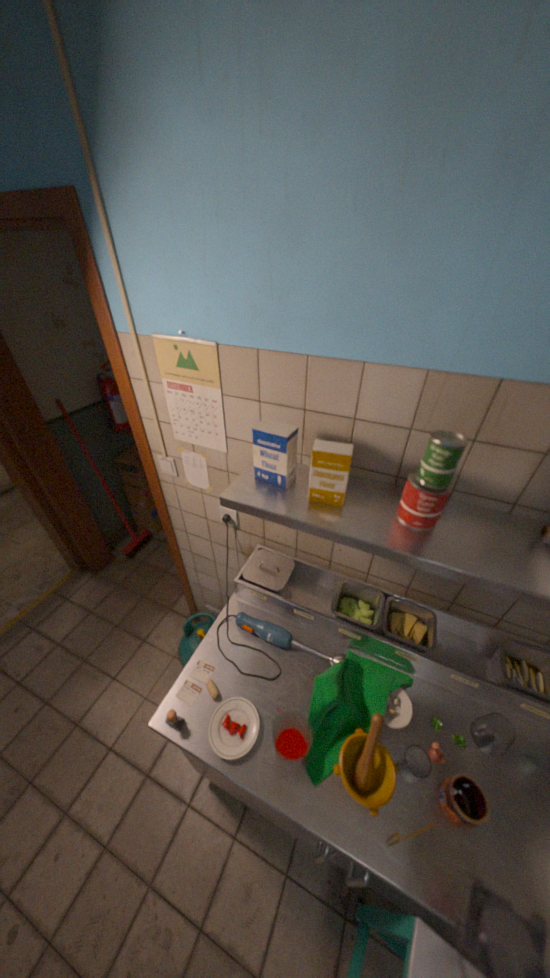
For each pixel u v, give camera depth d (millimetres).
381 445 844
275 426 810
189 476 1266
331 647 1082
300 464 981
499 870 689
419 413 756
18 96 728
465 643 1064
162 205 732
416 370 706
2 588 2289
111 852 1280
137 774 1475
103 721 1641
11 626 2055
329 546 1157
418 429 779
